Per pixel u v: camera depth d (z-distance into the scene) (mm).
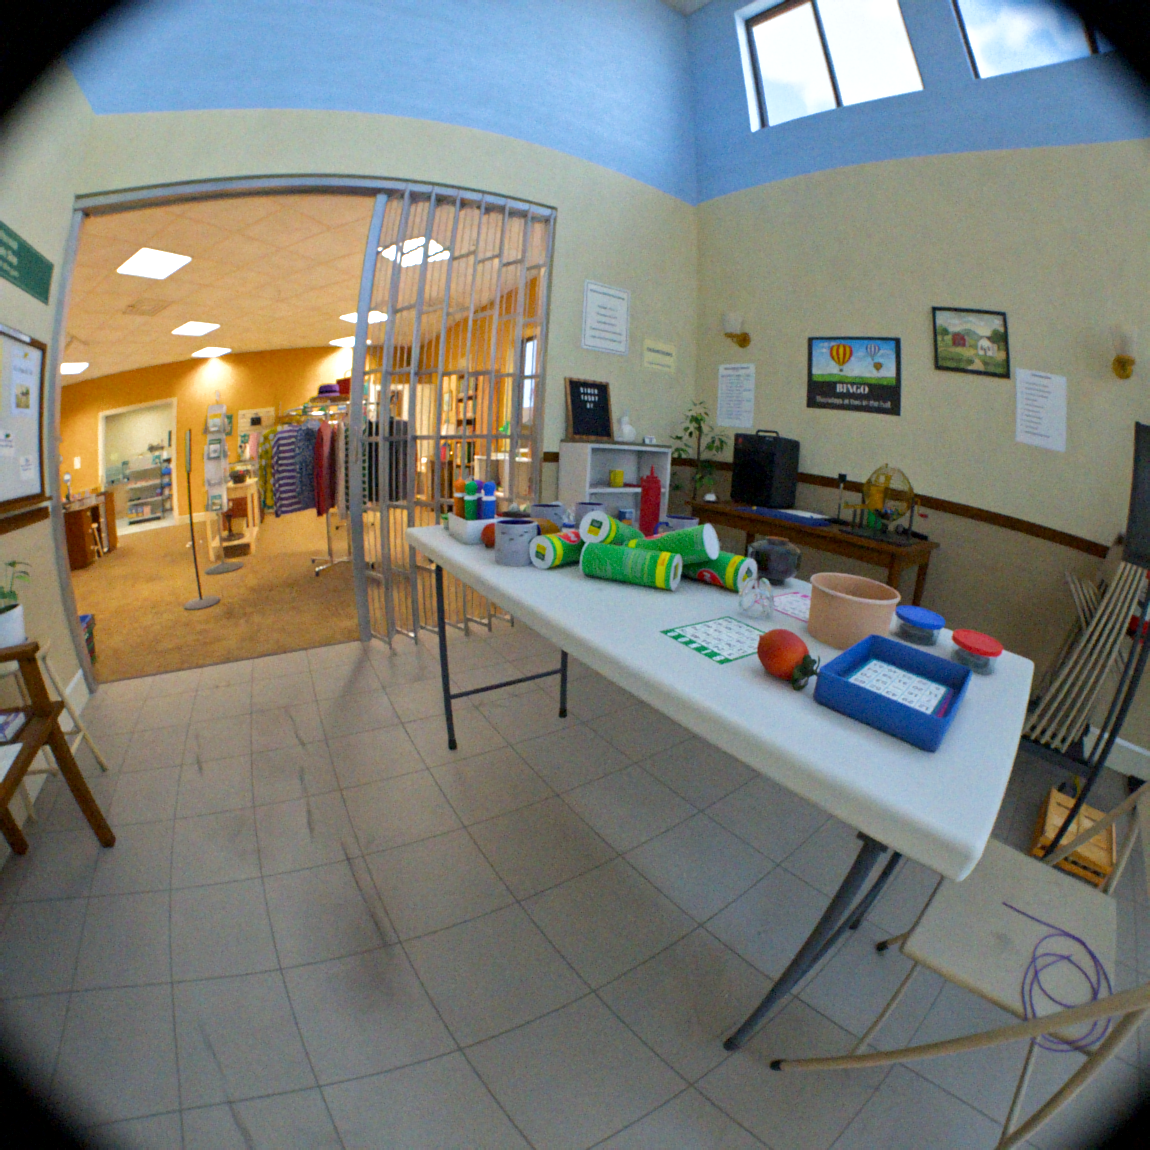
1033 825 966
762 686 529
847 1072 451
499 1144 366
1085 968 221
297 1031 493
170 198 955
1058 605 1379
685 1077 518
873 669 539
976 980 295
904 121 1205
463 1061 535
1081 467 1185
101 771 953
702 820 1274
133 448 7559
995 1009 447
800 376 2384
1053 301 1055
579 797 1371
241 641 2179
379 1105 394
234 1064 357
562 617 722
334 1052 477
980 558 1720
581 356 2506
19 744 445
